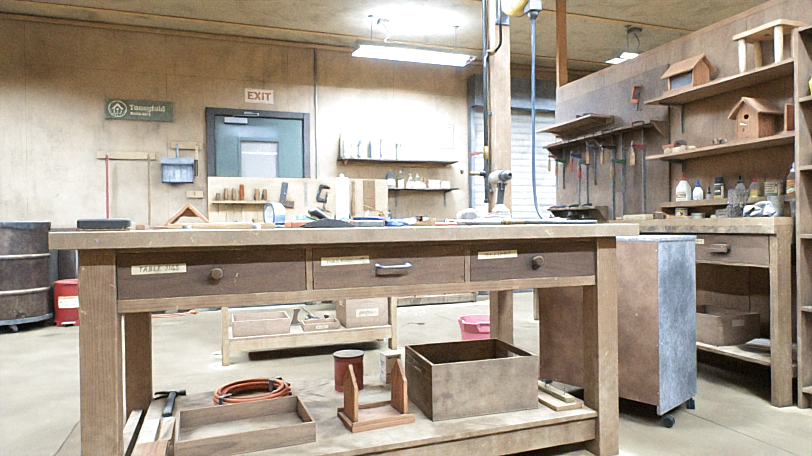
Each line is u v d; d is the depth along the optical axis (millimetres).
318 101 5977
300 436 1710
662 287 2249
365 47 5125
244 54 5713
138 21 5243
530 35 5784
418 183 6139
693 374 2463
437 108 6458
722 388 2767
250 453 1647
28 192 5058
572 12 5169
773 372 2485
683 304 2393
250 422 1893
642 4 5002
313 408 2047
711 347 2822
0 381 3080
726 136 3277
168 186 5463
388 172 6164
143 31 5375
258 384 2263
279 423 1879
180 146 5483
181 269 1502
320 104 5984
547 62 6760
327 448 1676
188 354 3678
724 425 2265
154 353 3723
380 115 6218
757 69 2824
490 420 1896
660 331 2233
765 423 2281
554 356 2602
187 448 1587
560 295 2573
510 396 1976
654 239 2235
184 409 2056
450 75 6516
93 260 1419
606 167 4257
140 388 2124
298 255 1611
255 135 5754
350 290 1664
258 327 3441
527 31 5662
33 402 2695
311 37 5752
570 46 6161
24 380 3094
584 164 4407
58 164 5140
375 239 1616
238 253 1553
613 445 1984
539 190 6872
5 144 4998
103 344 1427
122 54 5325
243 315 3700
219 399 2022
